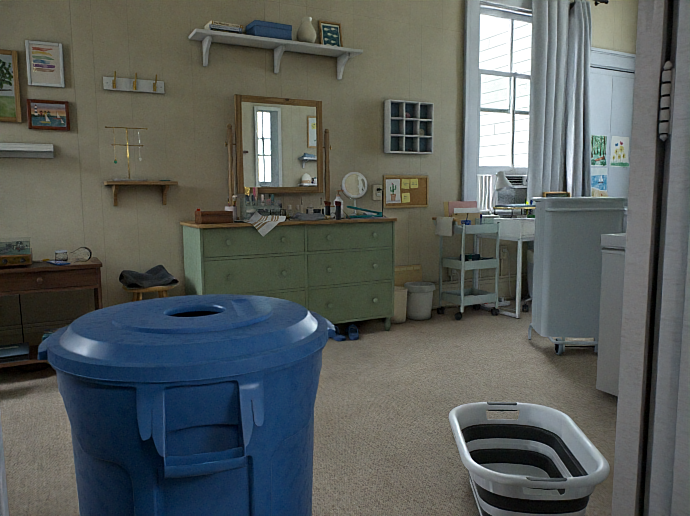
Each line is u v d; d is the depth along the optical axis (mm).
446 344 3709
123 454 995
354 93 4262
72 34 3341
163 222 3697
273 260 3581
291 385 1088
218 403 994
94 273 3132
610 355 2667
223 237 3412
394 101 4364
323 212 4076
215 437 1017
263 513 1071
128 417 982
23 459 2145
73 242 3456
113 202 3526
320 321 1280
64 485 1951
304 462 1190
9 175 3262
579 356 3419
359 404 2674
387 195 4479
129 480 1019
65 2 3307
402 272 4621
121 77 3490
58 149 3367
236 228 3445
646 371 874
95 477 1055
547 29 4956
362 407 2636
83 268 3107
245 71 3852
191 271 3587
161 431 927
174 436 999
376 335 3956
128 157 3501
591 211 3343
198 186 3781
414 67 4491
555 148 5167
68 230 3437
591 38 5157
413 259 4676
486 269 5067
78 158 3423
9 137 3243
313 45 3854
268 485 1071
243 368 993
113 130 3499
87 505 1091
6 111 3212
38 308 3403
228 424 1023
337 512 1774
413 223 4639
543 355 3445
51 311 3438
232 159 3782
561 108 5136
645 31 821
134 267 3640
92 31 3389
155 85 3568
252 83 3883
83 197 3457
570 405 2641
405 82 4465
